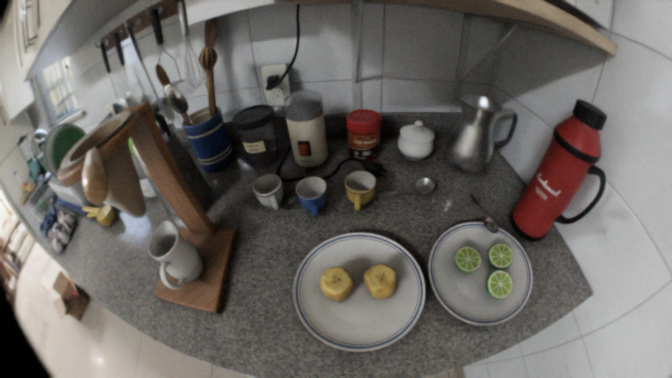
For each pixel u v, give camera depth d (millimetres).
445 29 505
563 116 341
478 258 296
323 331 229
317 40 508
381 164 512
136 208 173
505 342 195
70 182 73
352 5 457
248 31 469
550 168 278
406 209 432
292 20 470
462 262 294
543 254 307
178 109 367
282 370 182
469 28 496
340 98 609
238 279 293
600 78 226
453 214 416
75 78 350
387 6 468
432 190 474
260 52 508
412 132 527
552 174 273
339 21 484
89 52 329
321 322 243
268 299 272
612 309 139
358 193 400
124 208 155
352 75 566
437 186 484
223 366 165
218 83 539
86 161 63
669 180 88
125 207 155
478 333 219
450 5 317
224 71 522
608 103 217
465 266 288
